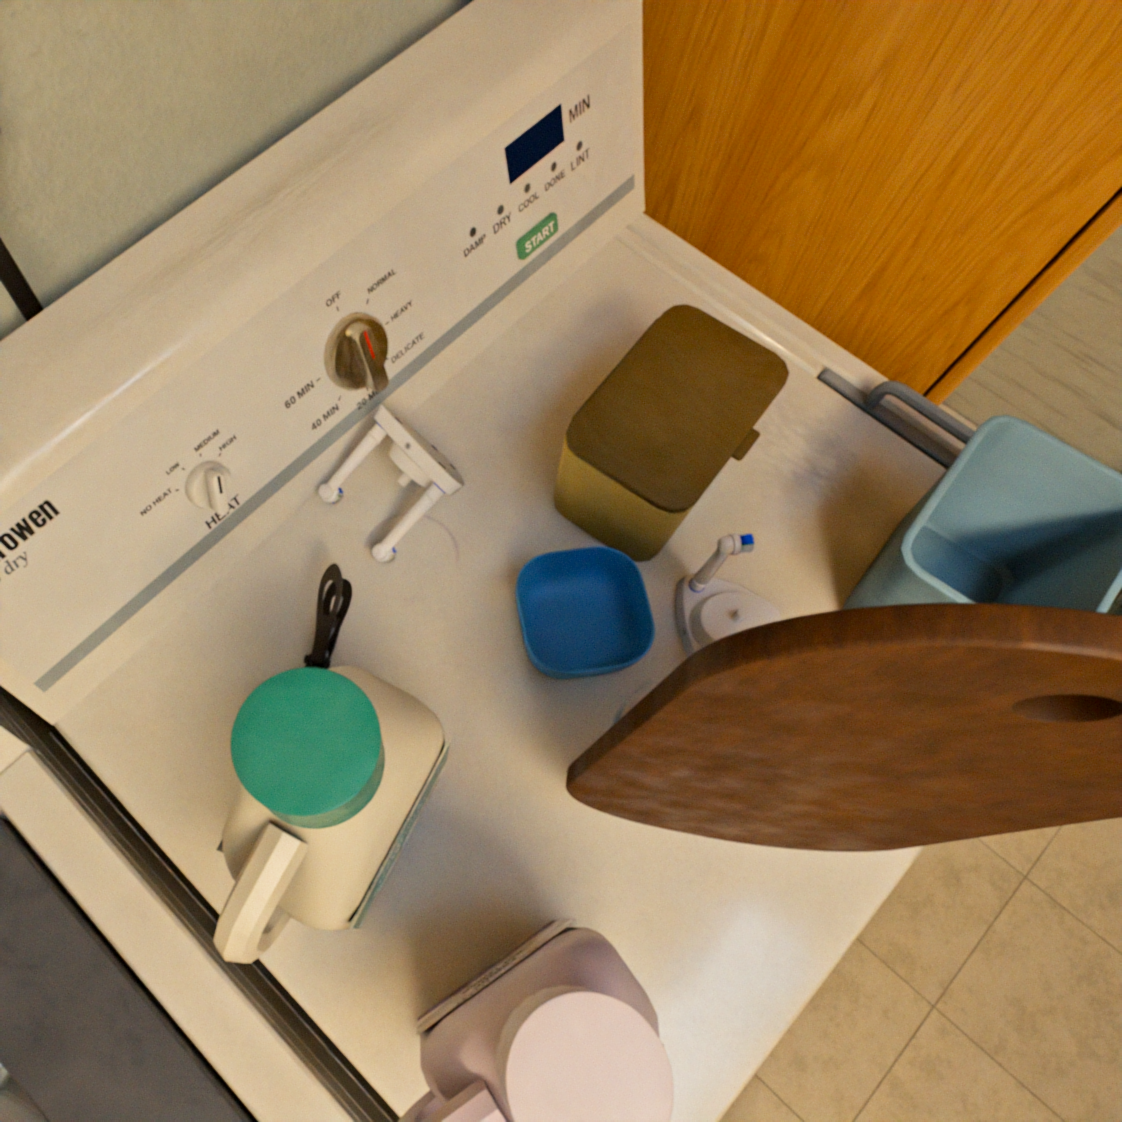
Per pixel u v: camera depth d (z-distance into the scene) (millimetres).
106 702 636
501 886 586
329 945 574
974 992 1405
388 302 641
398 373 688
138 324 542
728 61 785
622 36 665
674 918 578
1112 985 1408
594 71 663
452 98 611
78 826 604
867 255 818
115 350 535
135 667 645
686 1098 539
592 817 602
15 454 511
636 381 610
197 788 613
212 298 550
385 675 641
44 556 552
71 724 630
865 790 393
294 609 661
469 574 669
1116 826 1498
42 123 573
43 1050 546
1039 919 1445
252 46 654
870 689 275
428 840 598
